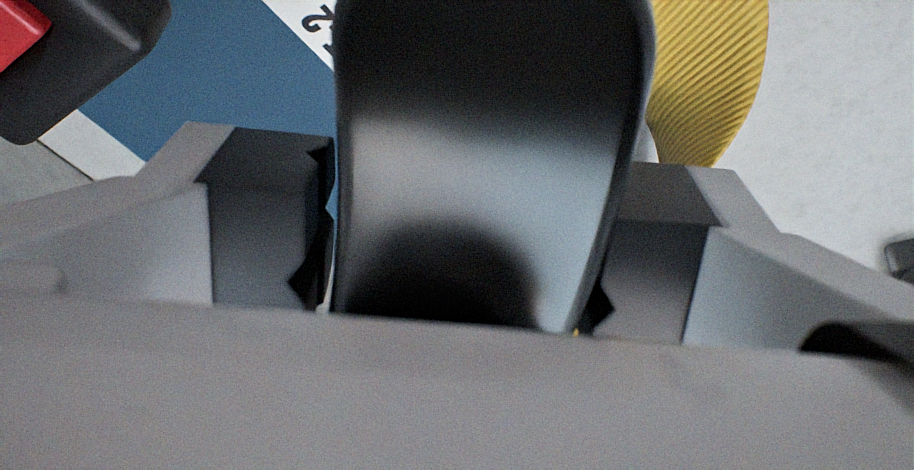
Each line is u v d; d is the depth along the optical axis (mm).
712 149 237
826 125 271
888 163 280
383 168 62
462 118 58
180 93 271
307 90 265
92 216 60
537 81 56
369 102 58
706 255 71
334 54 57
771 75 259
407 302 72
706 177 80
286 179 72
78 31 182
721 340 70
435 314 73
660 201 74
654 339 75
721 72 240
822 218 301
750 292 67
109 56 186
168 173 70
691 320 73
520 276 69
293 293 74
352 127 60
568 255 66
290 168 74
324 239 85
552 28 53
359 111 59
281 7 243
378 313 74
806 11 242
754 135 277
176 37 255
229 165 73
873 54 250
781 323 65
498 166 61
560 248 66
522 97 57
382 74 57
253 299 74
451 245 67
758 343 67
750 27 232
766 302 66
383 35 55
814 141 276
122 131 286
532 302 71
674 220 71
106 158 315
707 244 70
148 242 65
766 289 65
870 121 268
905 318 56
